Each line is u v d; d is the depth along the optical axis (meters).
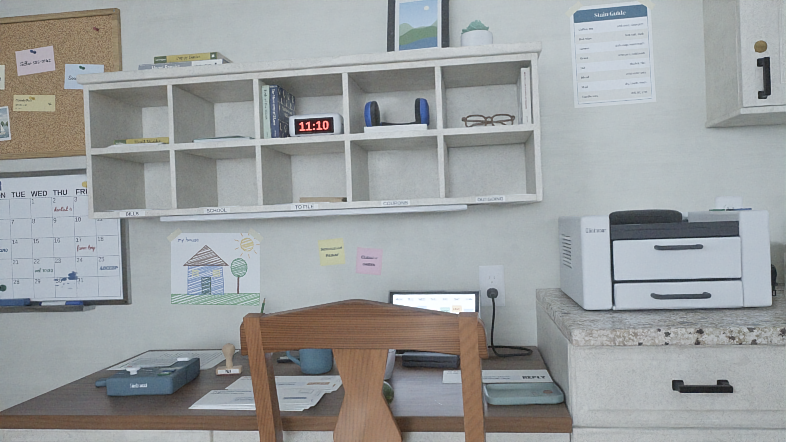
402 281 1.761
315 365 1.473
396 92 1.745
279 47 1.800
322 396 1.290
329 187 1.773
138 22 1.855
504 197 1.455
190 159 1.648
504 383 1.337
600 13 1.682
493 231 1.726
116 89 1.589
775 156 1.630
